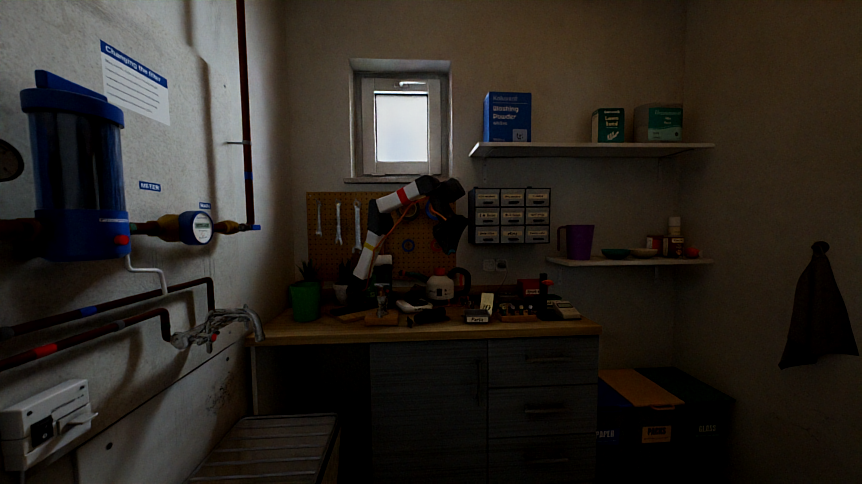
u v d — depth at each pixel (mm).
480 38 1469
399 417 1038
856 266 957
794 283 1112
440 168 1595
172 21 729
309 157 1454
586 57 1507
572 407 1076
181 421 724
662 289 1610
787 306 1134
